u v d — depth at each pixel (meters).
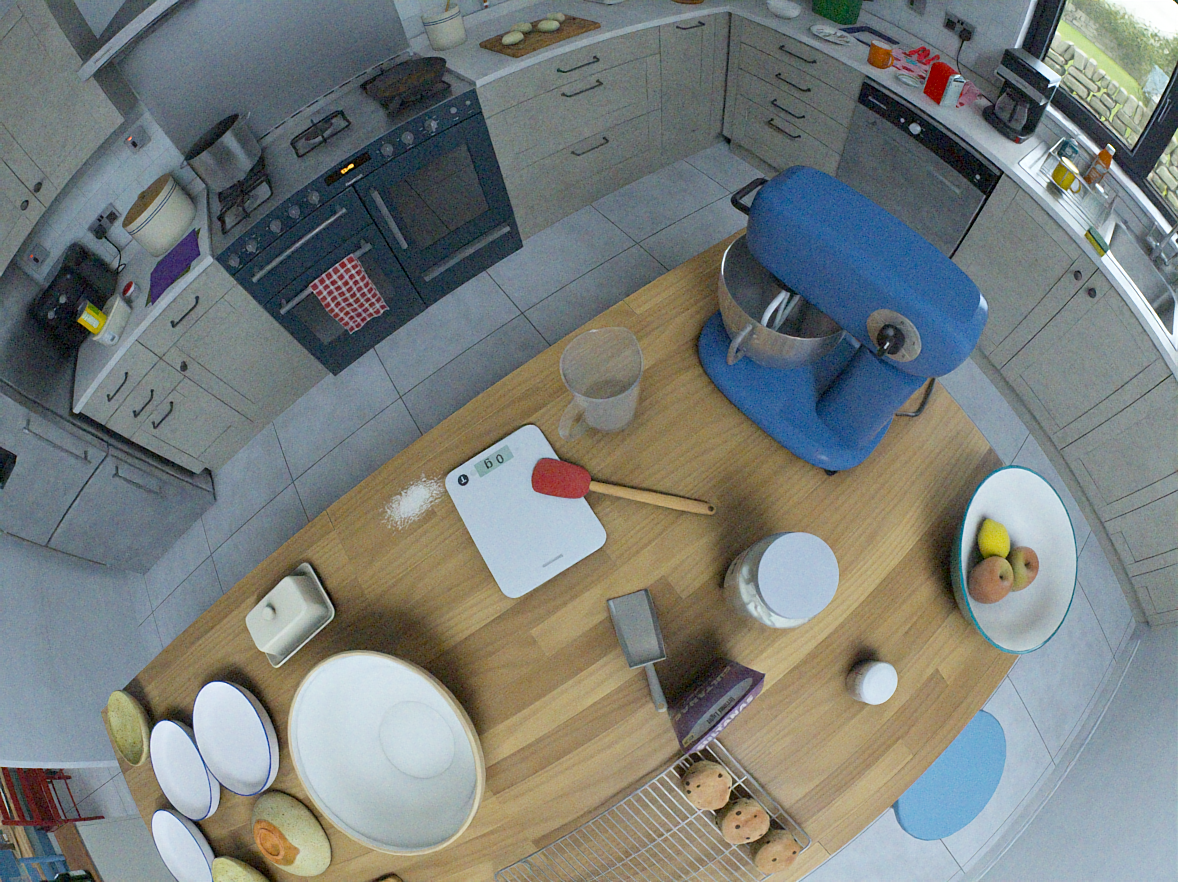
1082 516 1.352
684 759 0.575
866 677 0.531
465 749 0.577
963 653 0.561
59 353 1.017
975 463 0.664
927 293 0.397
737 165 2.190
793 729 0.569
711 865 0.489
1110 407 0.999
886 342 0.434
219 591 1.676
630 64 1.494
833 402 0.639
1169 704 0.573
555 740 0.603
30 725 0.646
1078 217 0.854
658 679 0.621
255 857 0.528
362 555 0.728
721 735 0.581
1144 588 0.984
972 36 0.953
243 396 1.639
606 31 1.303
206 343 1.349
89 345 1.116
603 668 0.635
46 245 0.876
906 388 0.498
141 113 0.879
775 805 0.513
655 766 0.576
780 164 1.920
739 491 0.702
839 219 0.439
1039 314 1.163
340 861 0.535
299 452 1.862
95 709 1.059
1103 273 0.811
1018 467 0.544
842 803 0.511
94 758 0.883
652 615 0.649
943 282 0.400
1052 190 0.899
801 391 0.708
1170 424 0.733
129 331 1.070
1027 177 0.915
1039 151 0.968
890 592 0.618
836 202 0.448
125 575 1.746
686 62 1.610
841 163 1.593
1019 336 1.306
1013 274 1.193
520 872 0.509
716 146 2.261
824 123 1.528
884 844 1.074
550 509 0.705
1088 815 0.608
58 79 0.405
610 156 1.887
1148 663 0.846
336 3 1.071
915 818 0.649
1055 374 1.216
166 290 1.093
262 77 1.142
